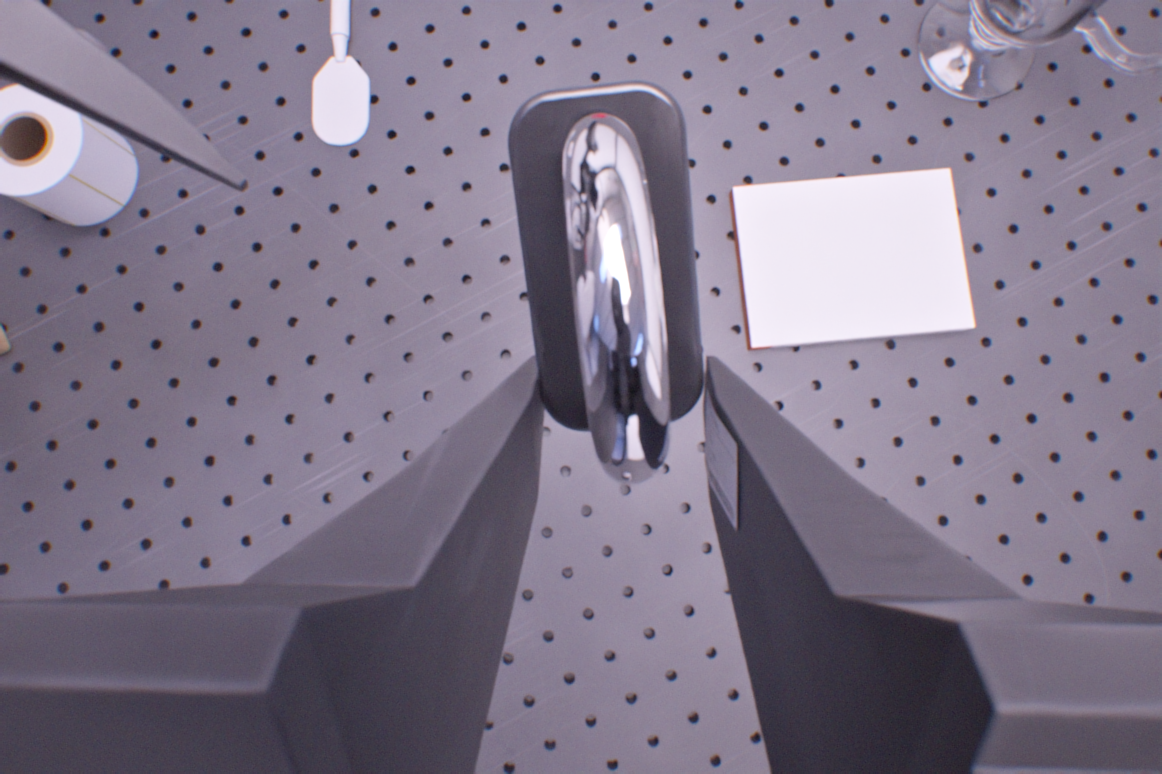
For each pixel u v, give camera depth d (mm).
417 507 85
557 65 498
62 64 104
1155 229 487
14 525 456
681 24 502
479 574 93
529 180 112
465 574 88
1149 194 490
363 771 65
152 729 50
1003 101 497
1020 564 460
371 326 474
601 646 451
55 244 479
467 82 495
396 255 480
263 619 52
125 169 471
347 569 76
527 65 497
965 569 74
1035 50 502
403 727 73
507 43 499
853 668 68
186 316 474
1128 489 466
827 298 467
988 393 473
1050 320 479
